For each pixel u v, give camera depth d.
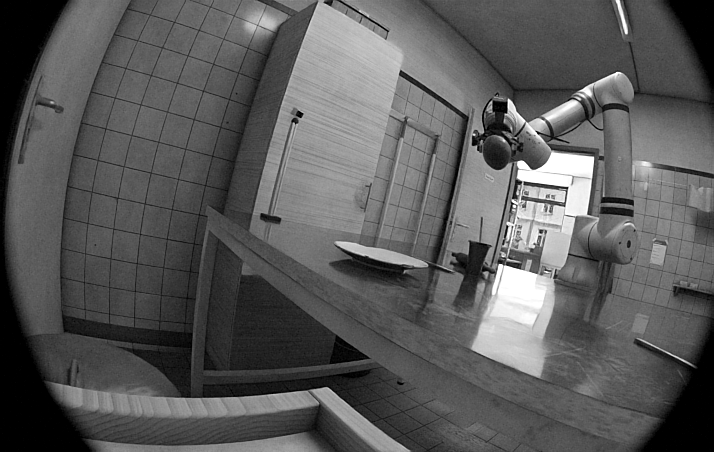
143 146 1.301
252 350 1.402
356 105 1.585
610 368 0.252
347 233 1.379
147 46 1.197
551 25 2.020
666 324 0.524
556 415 0.206
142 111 1.263
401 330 0.358
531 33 2.249
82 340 0.418
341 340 1.774
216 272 1.583
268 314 1.440
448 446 1.220
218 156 1.571
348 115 1.565
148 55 1.215
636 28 1.485
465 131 2.875
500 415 0.254
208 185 1.560
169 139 1.385
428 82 2.476
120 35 1.081
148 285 1.394
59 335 0.383
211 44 1.419
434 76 2.513
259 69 1.625
